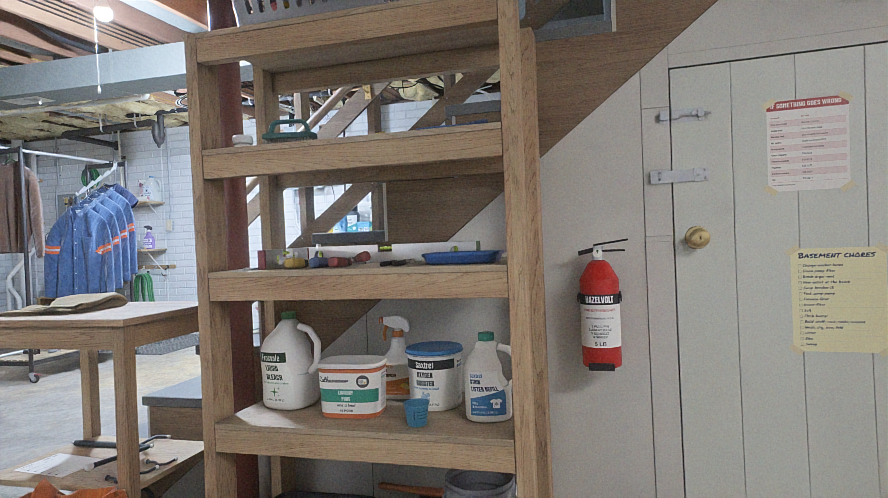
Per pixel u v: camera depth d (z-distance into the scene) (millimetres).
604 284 1612
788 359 1595
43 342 1731
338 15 1472
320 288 1509
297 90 1923
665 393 1686
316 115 2809
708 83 1633
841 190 1550
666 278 1676
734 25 1613
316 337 1717
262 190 1905
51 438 3010
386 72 1824
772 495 1616
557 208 1760
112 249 4706
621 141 1703
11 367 4952
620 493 1731
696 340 1658
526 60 1651
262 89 1894
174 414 2175
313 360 1784
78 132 5790
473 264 1433
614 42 1700
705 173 1638
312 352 2007
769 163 1595
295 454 1542
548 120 1759
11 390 4117
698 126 1642
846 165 1545
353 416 1592
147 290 6351
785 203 1587
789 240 1587
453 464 1419
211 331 1611
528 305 1414
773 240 1597
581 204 1740
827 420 1574
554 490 1785
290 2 1576
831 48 1556
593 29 1716
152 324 1751
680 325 1669
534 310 1663
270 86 1932
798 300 1584
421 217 1882
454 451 1418
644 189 1687
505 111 1358
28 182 4358
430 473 1898
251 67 3697
